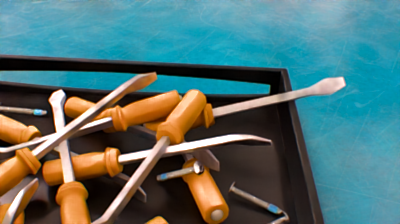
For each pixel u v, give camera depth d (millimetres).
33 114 565
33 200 456
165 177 475
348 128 588
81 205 412
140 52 730
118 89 489
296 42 777
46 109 579
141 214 446
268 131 559
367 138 573
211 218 426
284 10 884
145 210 450
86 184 476
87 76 666
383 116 613
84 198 429
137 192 456
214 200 427
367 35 809
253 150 529
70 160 454
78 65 586
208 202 426
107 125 500
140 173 417
